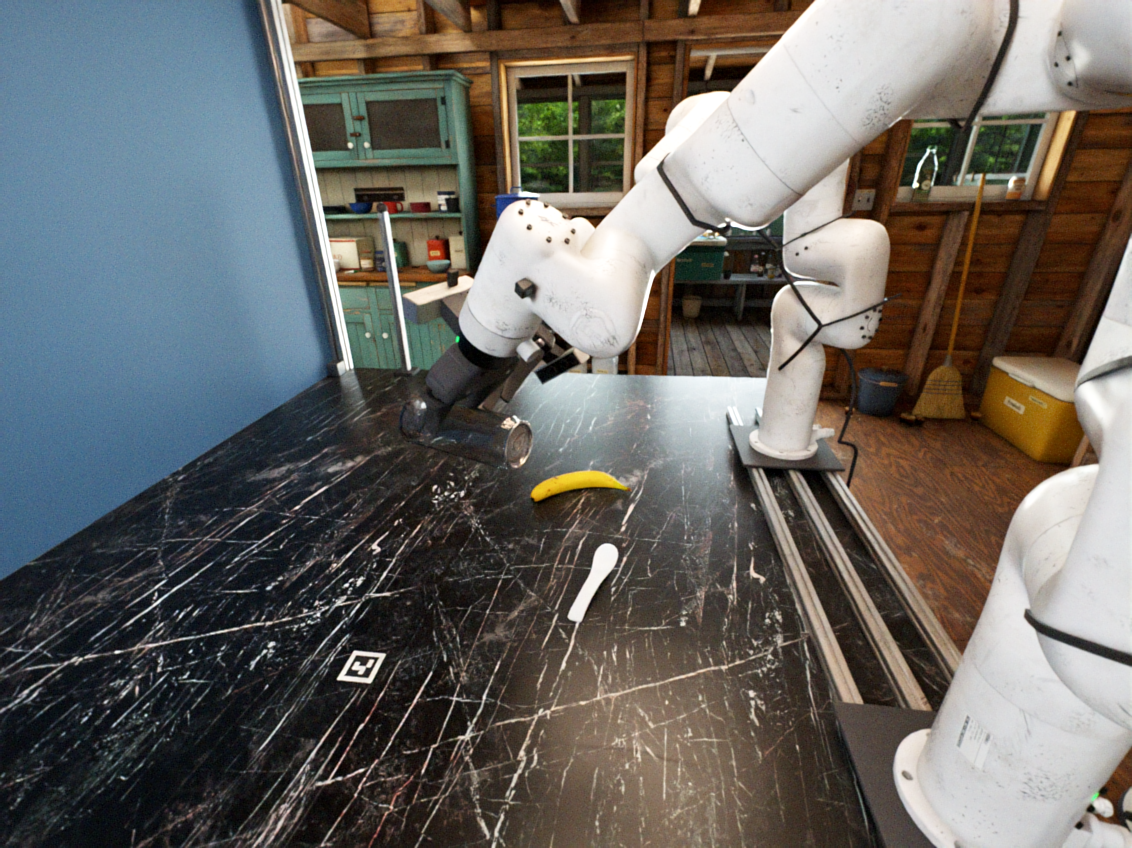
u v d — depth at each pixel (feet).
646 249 1.595
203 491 3.195
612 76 16.751
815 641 2.038
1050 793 1.173
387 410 4.297
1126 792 4.032
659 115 10.133
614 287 1.399
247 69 3.917
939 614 5.783
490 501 3.032
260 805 1.560
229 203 3.797
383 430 3.945
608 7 9.546
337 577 2.466
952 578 6.295
